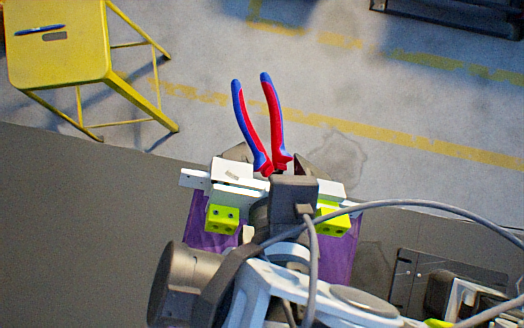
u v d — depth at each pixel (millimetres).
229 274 226
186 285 234
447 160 1584
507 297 457
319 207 347
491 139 1595
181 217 659
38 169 663
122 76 1597
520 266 660
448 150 1588
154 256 653
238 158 368
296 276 228
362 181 1571
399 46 1625
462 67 1621
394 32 1631
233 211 341
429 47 1627
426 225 664
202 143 1576
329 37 1625
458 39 1632
